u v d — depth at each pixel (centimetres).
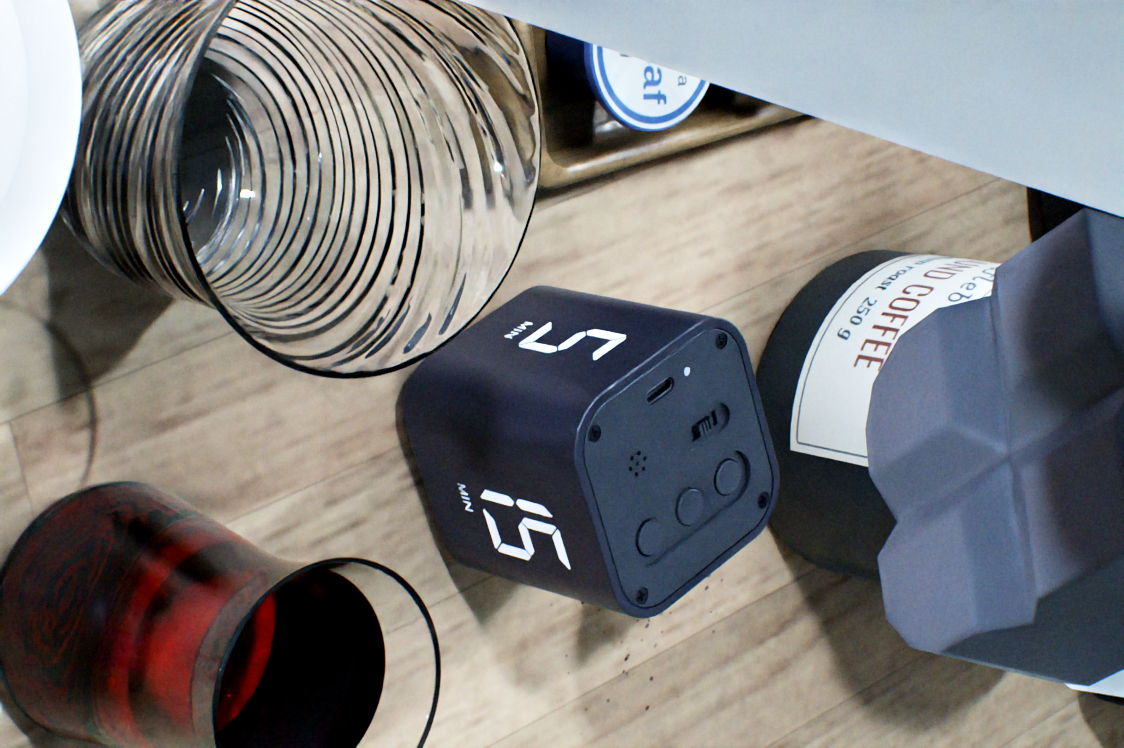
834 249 75.2
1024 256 13.1
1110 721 86.3
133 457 61.3
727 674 74.6
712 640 74.1
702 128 69.2
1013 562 12.8
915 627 13.2
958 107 7.2
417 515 66.8
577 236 69.0
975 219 78.9
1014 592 12.8
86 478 60.5
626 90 65.2
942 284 71.5
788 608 75.9
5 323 58.7
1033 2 6.7
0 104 50.1
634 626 72.1
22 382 59.2
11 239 51.1
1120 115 7.1
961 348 13.4
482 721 69.1
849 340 71.7
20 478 59.4
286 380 63.7
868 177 75.7
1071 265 12.8
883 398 13.8
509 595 69.1
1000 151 7.4
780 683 76.1
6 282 50.9
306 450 64.4
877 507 70.6
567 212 68.7
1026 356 12.9
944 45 6.8
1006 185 79.6
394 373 65.8
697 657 73.8
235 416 62.9
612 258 69.9
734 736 75.2
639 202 70.2
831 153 74.6
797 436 72.2
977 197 78.8
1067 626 12.7
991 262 73.3
